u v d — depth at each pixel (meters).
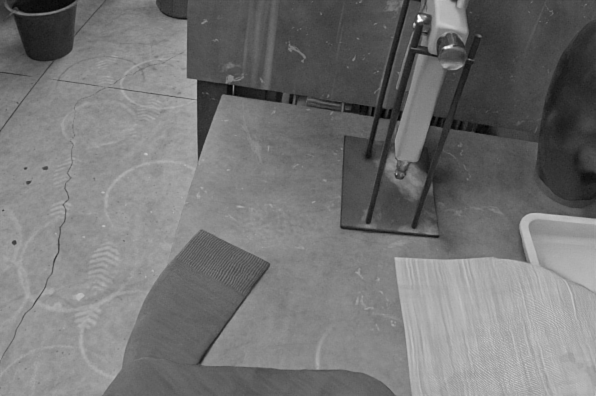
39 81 1.523
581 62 0.544
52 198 1.242
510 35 0.641
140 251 1.260
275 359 0.378
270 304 0.411
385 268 0.485
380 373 0.404
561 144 0.588
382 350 0.420
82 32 1.797
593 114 0.546
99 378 0.977
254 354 0.374
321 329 0.413
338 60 0.612
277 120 0.582
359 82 0.638
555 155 0.604
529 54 0.665
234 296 0.400
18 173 1.241
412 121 0.456
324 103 1.134
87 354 1.001
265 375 0.361
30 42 1.522
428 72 0.429
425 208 0.557
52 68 1.593
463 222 0.568
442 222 0.557
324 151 0.573
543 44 0.659
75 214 1.244
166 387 0.320
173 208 1.405
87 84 1.613
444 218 0.563
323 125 0.604
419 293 0.476
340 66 0.618
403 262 0.497
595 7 0.639
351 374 0.391
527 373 0.436
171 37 1.988
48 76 1.557
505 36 0.641
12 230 1.115
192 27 0.538
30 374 0.901
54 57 1.617
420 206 0.510
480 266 0.516
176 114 1.684
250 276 0.420
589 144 0.567
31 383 0.889
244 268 0.423
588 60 0.538
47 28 1.519
